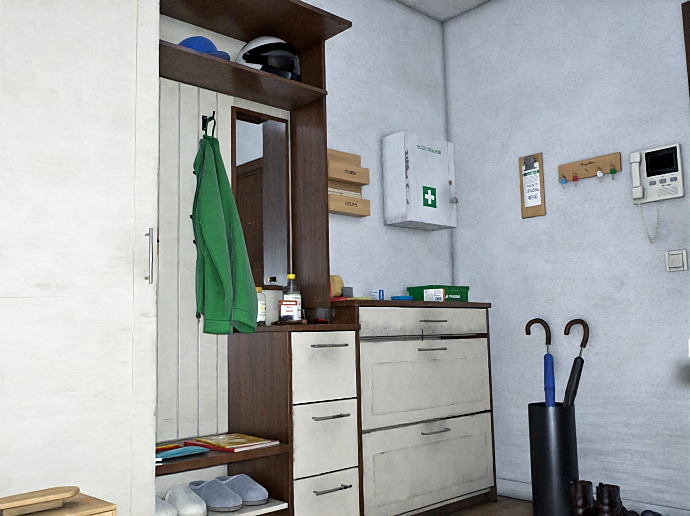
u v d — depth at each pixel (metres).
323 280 2.616
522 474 3.164
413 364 2.805
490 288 3.363
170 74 2.416
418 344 2.845
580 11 3.080
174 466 1.915
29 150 1.713
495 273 3.346
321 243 2.638
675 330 2.684
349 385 2.414
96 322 1.789
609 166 2.918
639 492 2.752
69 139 1.787
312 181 2.703
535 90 3.235
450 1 3.461
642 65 2.848
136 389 1.839
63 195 1.762
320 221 2.650
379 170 3.227
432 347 2.906
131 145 1.909
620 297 2.861
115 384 1.808
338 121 3.068
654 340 2.744
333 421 2.345
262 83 2.524
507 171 3.328
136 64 1.940
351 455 2.387
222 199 2.386
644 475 2.741
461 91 3.576
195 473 2.377
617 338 2.861
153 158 1.944
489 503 3.092
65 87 1.794
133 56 1.941
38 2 1.766
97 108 1.850
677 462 2.648
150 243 1.873
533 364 3.156
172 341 2.361
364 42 3.243
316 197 2.678
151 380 1.872
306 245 2.708
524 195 3.237
